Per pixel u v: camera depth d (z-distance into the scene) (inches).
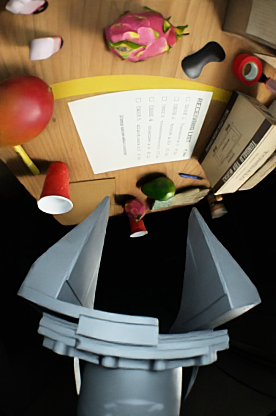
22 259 72.40
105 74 6.89
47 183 11.15
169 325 119.03
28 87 4.30
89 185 17.06
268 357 22.04
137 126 11.32
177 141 13.68
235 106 9.08
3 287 60.18
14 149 9.08
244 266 98.38
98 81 7.23
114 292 304.64
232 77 7.36
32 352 36.19
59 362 50.99
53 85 6.47
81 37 4.18
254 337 46.10
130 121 10.74
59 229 111.84
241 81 7.04
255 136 8.24
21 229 80.64
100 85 7.53
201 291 2.94
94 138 11.47
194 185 22.98
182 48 5.62
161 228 162.32
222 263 2.65
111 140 12.12
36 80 4.53
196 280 3.32
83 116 9.33
